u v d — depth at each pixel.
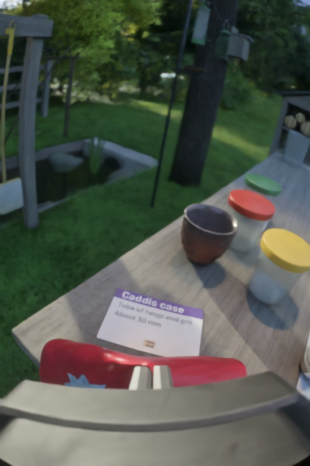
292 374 0.226
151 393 0.072
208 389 0.071
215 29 1.620
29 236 1.451
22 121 1.168
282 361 0.243
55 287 1.179
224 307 0.307
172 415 0.057
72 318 0.259
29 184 1.383
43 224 1.596
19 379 0.758
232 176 2.853
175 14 9.408
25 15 5.480
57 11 5.616
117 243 1.567
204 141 2.209
